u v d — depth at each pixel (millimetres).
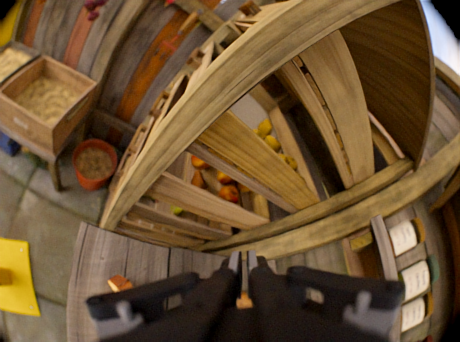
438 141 208
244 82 145
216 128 239
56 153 508
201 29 563
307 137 700
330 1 64
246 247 626
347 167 318
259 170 323
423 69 72
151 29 528
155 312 54
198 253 401
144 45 591
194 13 452
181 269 345
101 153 924
